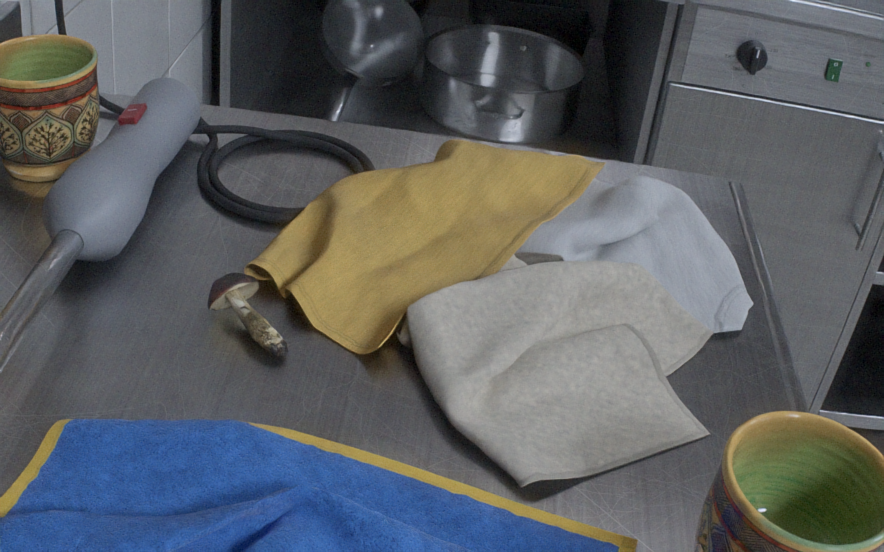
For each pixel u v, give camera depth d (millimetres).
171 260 676
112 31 1114
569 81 1810
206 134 812
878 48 1367
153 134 718
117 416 551
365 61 1893
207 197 745
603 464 561
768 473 502
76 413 549
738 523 435
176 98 762
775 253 1573
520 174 756
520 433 568
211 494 509
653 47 1475
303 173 787
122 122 715
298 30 1984
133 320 621
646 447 576
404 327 621
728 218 805
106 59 1108
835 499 491
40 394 557
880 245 1558
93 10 1042
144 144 703
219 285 615
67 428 526
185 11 1384
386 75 1766
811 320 1638
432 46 1779
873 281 1632
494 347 606
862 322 1999
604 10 2088
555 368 609
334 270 657
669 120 1465
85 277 650
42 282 576
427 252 694
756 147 1475
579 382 611
